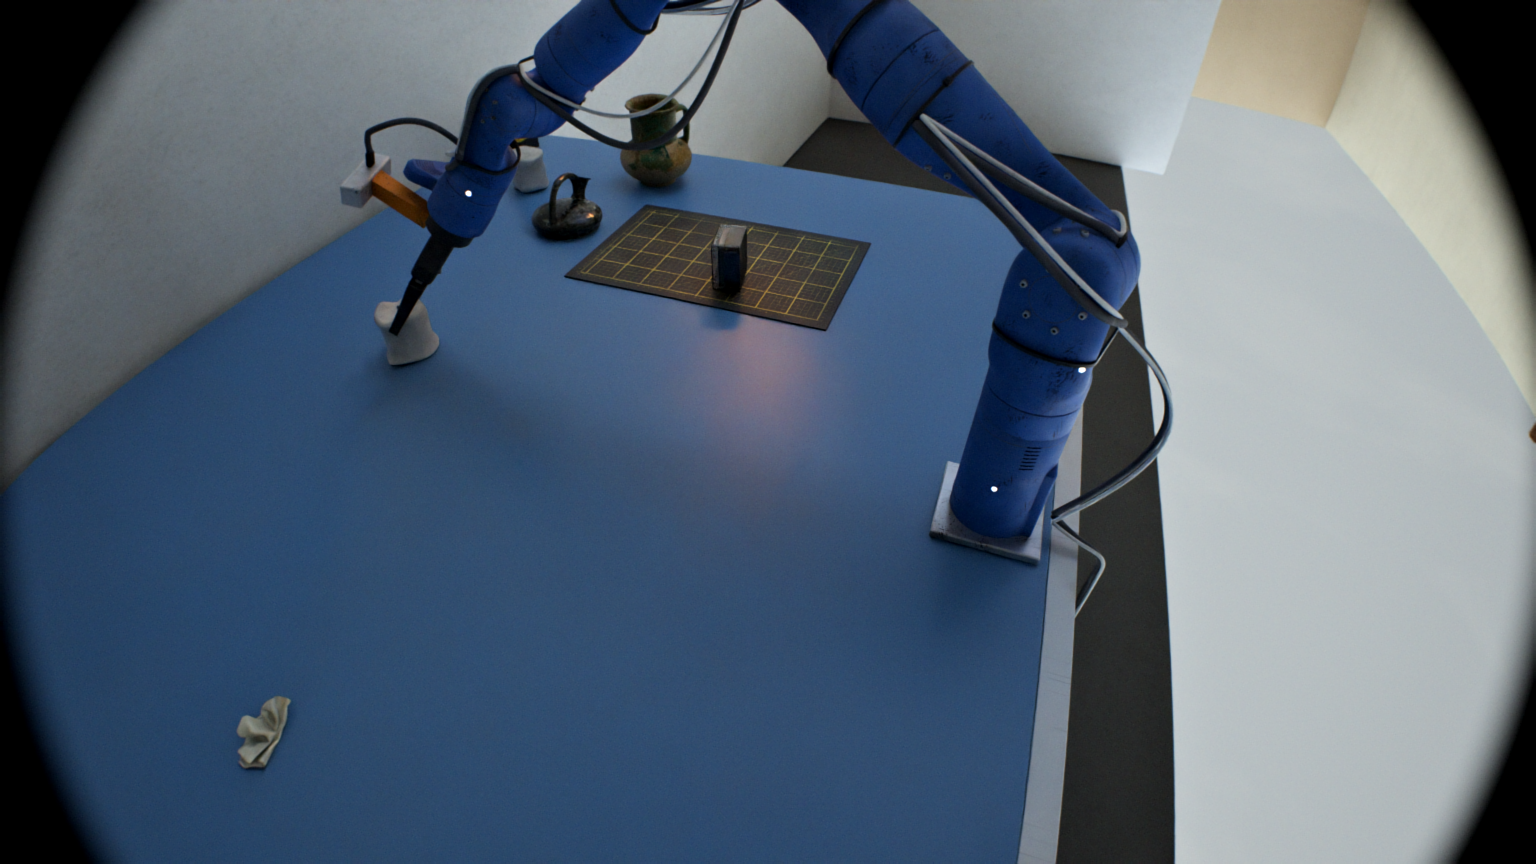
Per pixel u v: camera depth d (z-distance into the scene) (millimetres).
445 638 639
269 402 882
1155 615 1747
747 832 524
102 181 822
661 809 535
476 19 1438
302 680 599
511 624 652
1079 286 510
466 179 745
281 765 541
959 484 726
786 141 3762
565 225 1193
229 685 590
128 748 535
